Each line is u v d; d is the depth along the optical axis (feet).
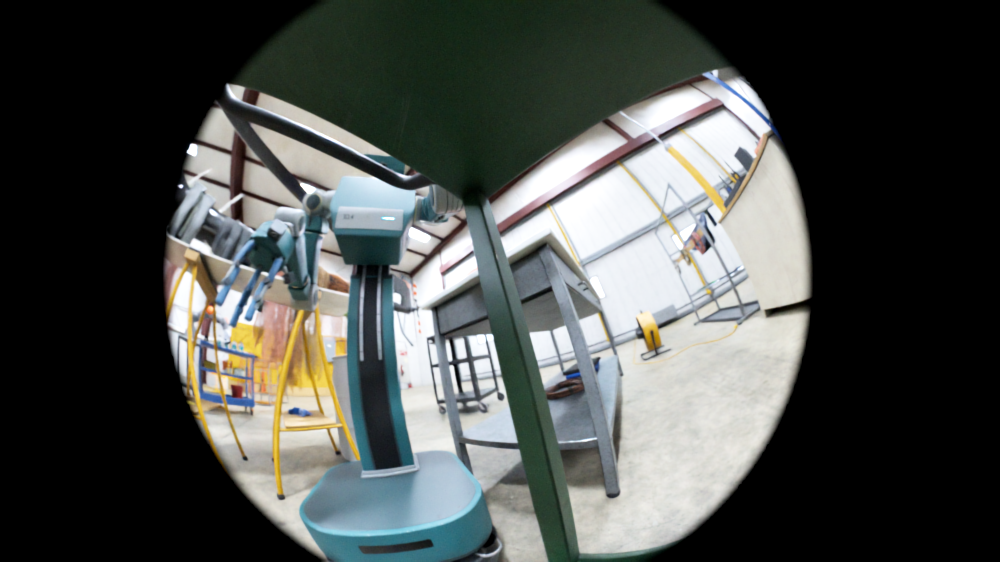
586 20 0.235
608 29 0.246
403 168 2.274
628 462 1.317
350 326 1.658
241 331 10.283
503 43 0.342
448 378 2.666
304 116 9.152
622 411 2.745
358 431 1.212
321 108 0.359
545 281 2.033
